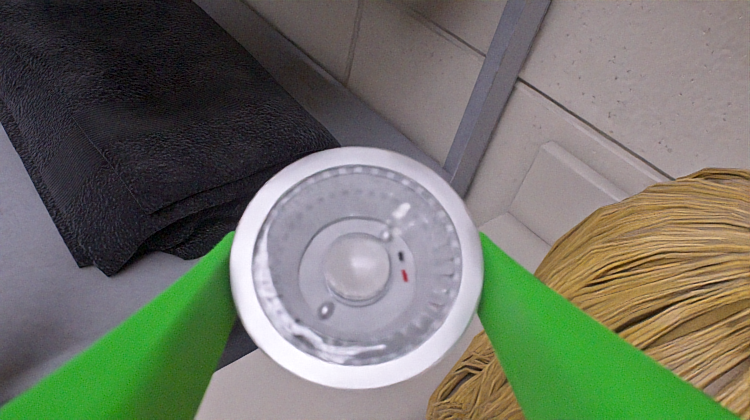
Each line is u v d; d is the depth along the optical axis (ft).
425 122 1.920
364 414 1.105
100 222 1.226
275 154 1.391
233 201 1.366
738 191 0.721
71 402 0.179
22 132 1.434
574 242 0.846
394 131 1.947
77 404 0.177
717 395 0.527
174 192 1.221
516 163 1.686
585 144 1.491
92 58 1.463
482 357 0.955
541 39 1.481
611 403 0.190
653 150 1.359
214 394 1.067
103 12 1.724
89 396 0.182
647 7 1.257
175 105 1.439
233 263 0.340
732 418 0.175
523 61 1.487
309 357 0.321
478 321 1.349
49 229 1.306
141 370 0.205
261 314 0.329
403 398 1.151
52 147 1.353
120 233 1.215
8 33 1.516
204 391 0.283
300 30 2.281
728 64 1.176
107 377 0.194
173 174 1.237
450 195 0.361
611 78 1.375
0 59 1.523
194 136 1.348
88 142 1.291
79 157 1.279
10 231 1.277
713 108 1.227
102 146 1.250
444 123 1.854
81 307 1.176
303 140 1.447
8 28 1.526
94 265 1.260
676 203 0.737
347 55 2.111
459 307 0.334
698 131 1.266
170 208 1.232
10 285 1.176
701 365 0.545
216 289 0.307
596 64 1.392
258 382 1.105
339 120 1.920
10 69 1.500
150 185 1.208
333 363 0.320
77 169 1.276
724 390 0.526
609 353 0.217
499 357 0.318
